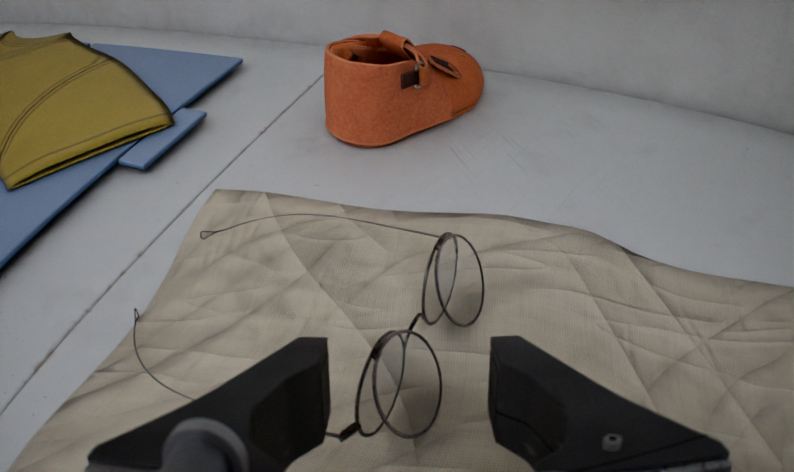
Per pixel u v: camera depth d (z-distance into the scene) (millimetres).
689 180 360
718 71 415
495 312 277
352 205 342
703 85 426
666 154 384
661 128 411
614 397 141
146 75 461
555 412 144
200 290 288
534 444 155
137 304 281
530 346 178
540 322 271
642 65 437
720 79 418
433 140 396
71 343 259
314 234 321
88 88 438
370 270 300
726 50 404
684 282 288
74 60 487
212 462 101
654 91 445
